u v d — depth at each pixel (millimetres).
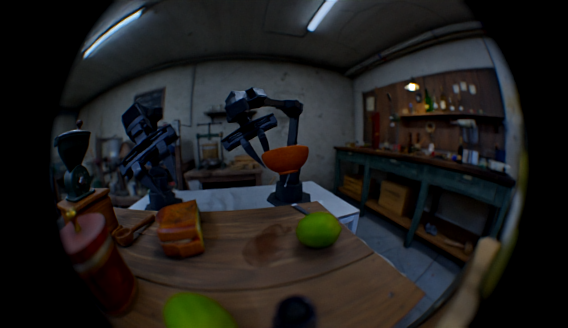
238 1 700
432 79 891
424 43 750
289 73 1992
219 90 1767
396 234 1165
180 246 147
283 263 173
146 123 202
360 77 2097
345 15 888
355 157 1722
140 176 170
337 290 122
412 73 1150
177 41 1004
